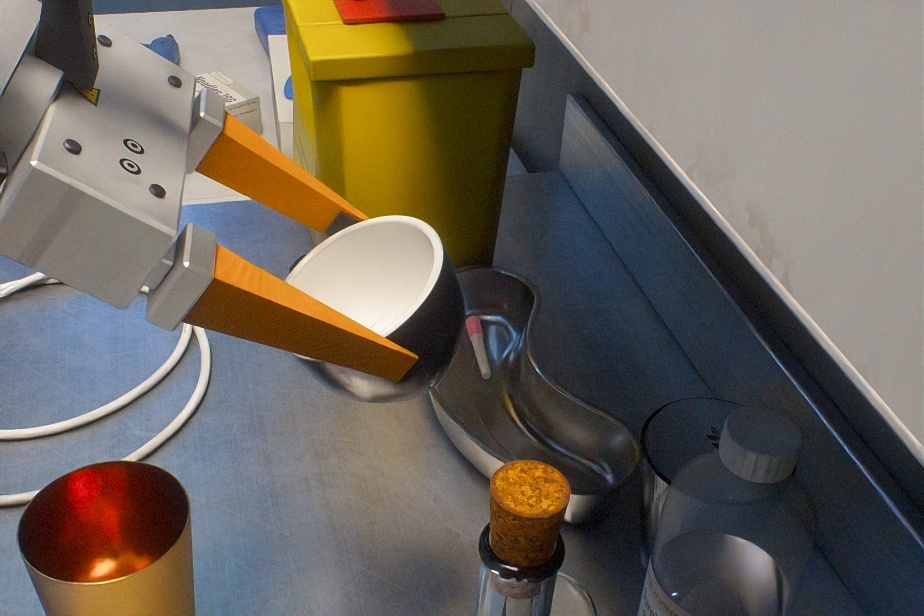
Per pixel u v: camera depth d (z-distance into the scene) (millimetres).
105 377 760
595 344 818
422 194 779
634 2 271
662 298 841
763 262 224
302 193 495
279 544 645
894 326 185
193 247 381
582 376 787
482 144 766
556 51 1051
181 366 774
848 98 190
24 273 858
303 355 423
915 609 575
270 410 741
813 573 646
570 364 797
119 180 373
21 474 681
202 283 377
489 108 749
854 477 616
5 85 367
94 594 477
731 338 739
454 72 723
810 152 203
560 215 970
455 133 754
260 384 762
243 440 715
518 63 731
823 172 200
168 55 1268
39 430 705
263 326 406
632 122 279
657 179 862
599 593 626
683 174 255
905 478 596
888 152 181
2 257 874
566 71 1031
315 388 762
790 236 213
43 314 816
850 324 197
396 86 719
